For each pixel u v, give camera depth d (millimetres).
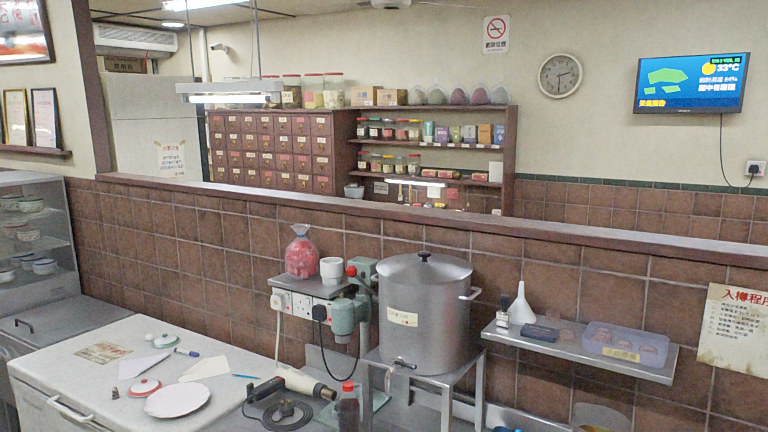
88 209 2635
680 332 1253
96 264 2700
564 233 1343
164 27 5457
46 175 2661
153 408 1685
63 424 1876
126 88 2644
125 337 2217
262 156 4763
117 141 2635
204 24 5245
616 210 3578
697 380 1255
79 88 2459
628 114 3423
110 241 2583
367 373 1452
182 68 5723
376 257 1706
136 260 2495
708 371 1238
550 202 3814
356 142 4551
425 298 1303
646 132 3388
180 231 2258
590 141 3581
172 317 2421
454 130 3963
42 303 2638
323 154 4369
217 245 2141
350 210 1710
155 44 5400
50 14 2463
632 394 1344
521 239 1422
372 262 1604
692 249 1194
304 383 1737
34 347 2193
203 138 3066
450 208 4267
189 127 2976
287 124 4521
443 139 4028
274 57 4977
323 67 4686
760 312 1156
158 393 1755
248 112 4753
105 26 4962
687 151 3286
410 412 1660
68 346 2144
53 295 2677
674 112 3175
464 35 3918
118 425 1643
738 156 3152
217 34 5329
